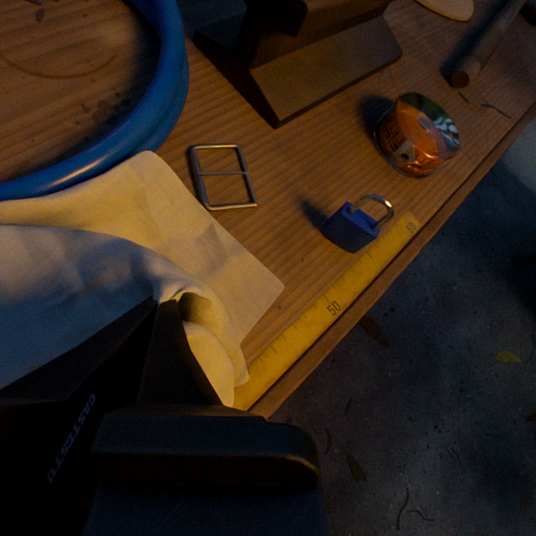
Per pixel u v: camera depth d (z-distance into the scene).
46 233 0.157
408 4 0.422
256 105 0.288
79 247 0.149
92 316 0.134
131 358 0.098
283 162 0.283
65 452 0.071
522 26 0.508
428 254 1.401
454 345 1.307
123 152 0.214
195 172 0.251
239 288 0.238
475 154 0.366
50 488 0.067
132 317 0.105
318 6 0.213
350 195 0.294
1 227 0.156
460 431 1.205
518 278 1.530
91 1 0.277
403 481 1.087
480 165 0.364
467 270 1.443
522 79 0.454
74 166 0.197
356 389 1.135
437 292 1.357
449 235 1.470
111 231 0.211
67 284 0.143
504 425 1.271
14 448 0.058
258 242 0.255
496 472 1.200
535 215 1.713
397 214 0.304
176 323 0.102
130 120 0.217
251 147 0.279
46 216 0.184
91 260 0.143
